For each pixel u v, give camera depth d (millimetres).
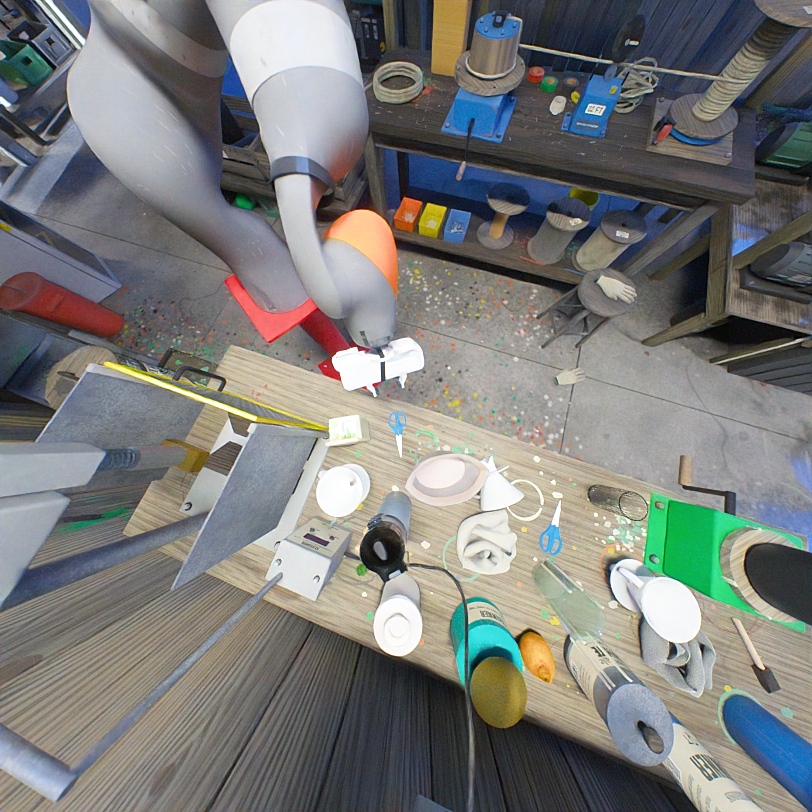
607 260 1382
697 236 1614
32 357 1169
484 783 374
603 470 583
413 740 396
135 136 322
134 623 423
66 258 1518
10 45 2114
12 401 1170
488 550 522
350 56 212
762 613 410
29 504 220
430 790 345
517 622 513
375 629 441
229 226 465
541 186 1930
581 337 1592
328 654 488
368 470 601
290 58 191
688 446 1399
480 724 456
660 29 1878
